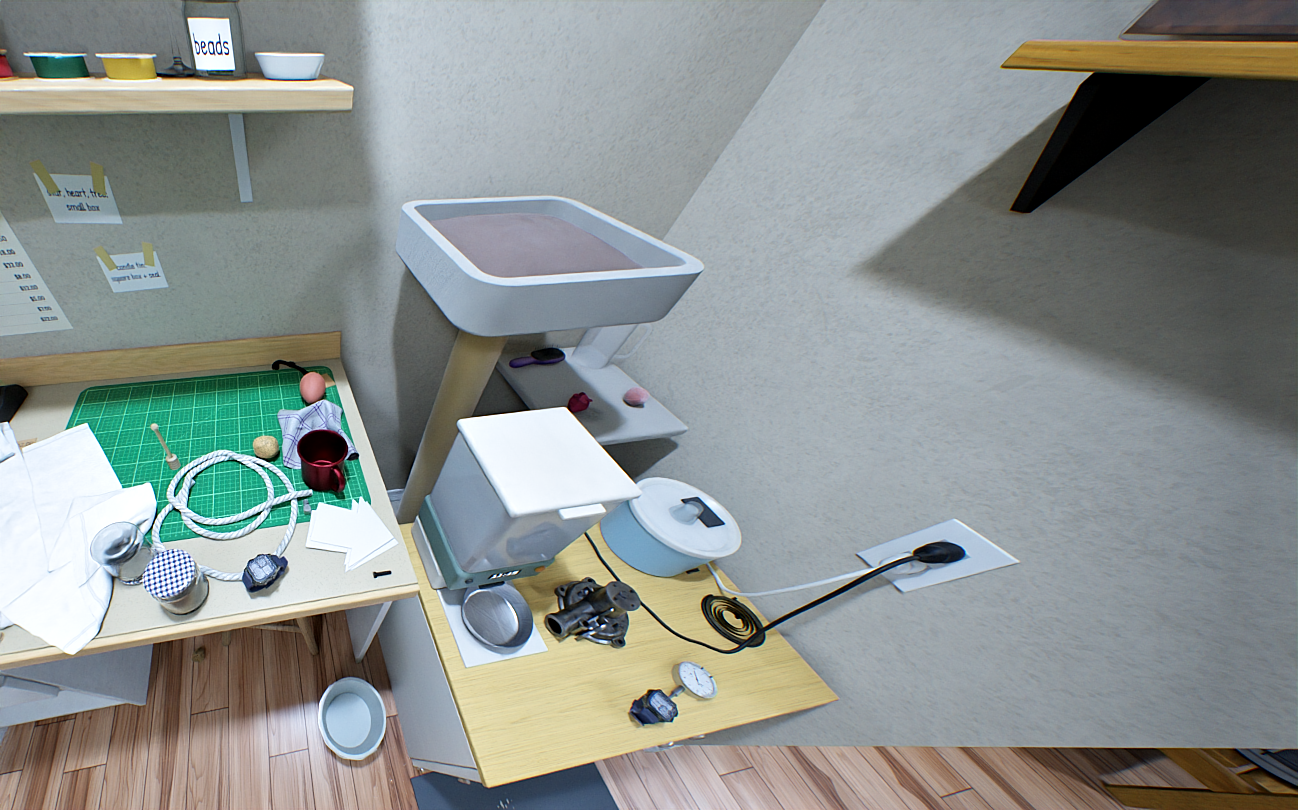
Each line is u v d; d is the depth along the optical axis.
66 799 0.933
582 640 0.670
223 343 0.811
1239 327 0.341
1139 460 0.388
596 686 0.623
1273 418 0.334
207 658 1.148
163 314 0.750
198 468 0.644
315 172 0.607
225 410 0.765
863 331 0.556
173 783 0.956
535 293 0.436
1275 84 0.319
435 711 0.725
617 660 0.649
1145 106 0.350
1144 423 0.383
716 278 0.726
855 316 0.561
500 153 0.631
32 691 0.645
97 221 0.607
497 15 0.504
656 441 0.882
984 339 0.463
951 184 0.471
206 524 0.587
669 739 0.577
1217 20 0.285
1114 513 0.403
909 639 0.551
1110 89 0.332
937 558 0.496
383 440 1.204
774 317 0.651
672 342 0.819
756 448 0.699
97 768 0.973
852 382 0.573
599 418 0.789
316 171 0.607
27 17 0.439
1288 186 0.319
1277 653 0.343
